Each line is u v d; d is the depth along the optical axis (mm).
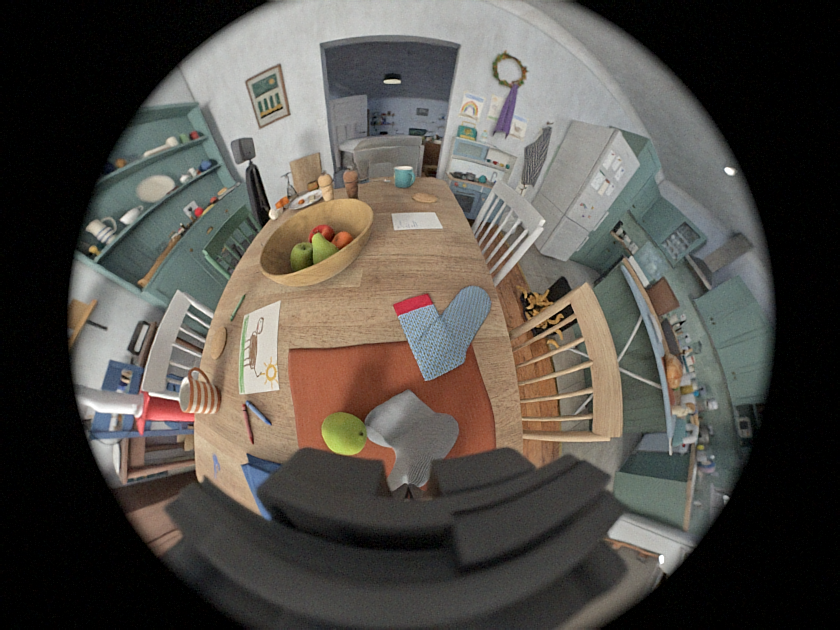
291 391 232
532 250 1752
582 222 1102
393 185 609
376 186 598
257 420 187
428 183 652
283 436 190
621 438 703
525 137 791
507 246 1680
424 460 110
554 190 1137
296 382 241
